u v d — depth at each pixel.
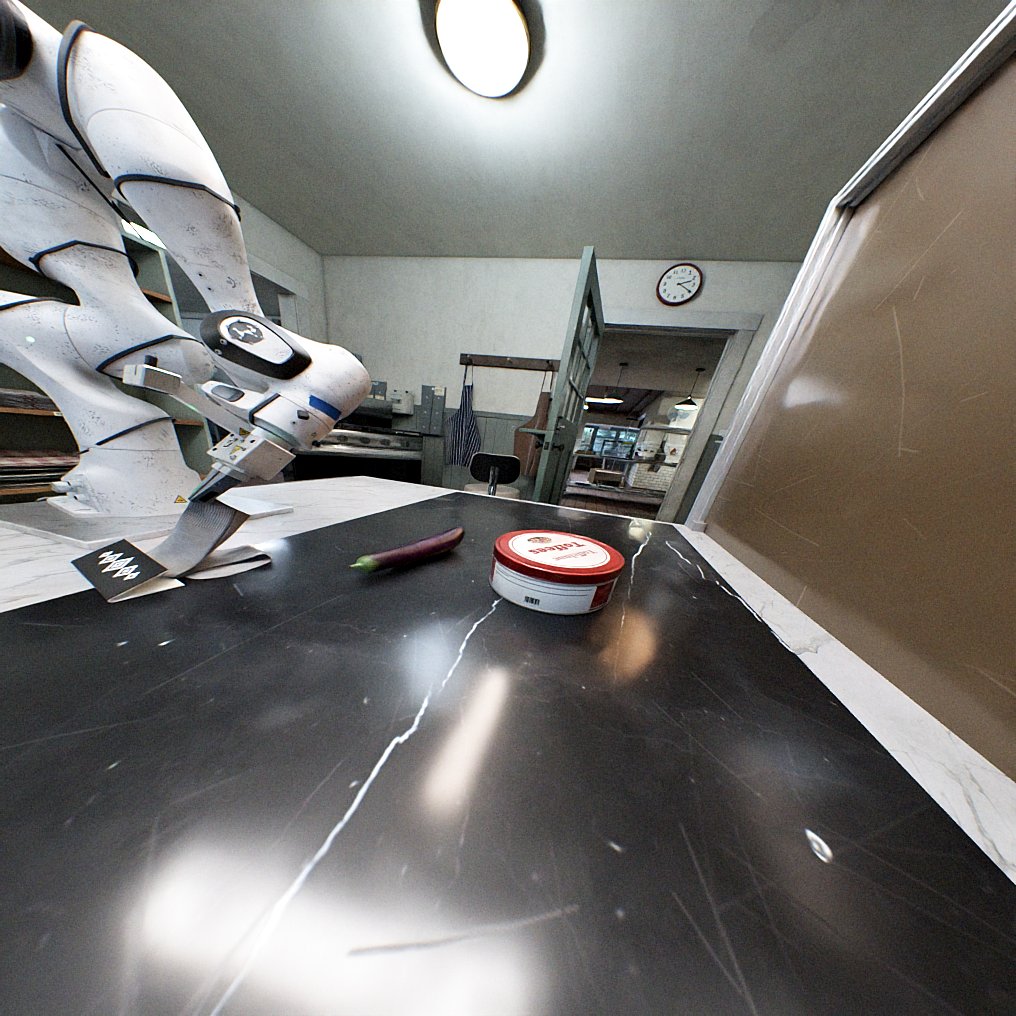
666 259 1.885
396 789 0.180
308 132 1.321
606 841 0.167
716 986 0.125
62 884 0.131
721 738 0.238
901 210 0.517
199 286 0.420
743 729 0.249
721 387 2.070
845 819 0.191
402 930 0.129
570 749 0.216
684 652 0.341
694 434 2.229
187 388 0.332
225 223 0.375
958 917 0.153
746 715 0.263
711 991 0.123
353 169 1.486
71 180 0.383
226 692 0.229
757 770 0.216
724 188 1.358
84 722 0.197
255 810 0.163
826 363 0.596
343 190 1.628
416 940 0.127
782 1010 0.121
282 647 0.280
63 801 0.158
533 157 1.316
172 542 0.374
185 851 0.145
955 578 0.301
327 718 0.218
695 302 1.942
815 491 0.525
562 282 2.048
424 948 0.126
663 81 0.999
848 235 0.647
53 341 0.411
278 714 0.217
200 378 0.510
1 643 0.249
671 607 0.441
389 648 0.294
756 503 0.698
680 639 0.365
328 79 1.107
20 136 0.353
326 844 0.153
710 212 1.496
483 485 2.303
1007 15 0.383
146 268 1.330
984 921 0.153
